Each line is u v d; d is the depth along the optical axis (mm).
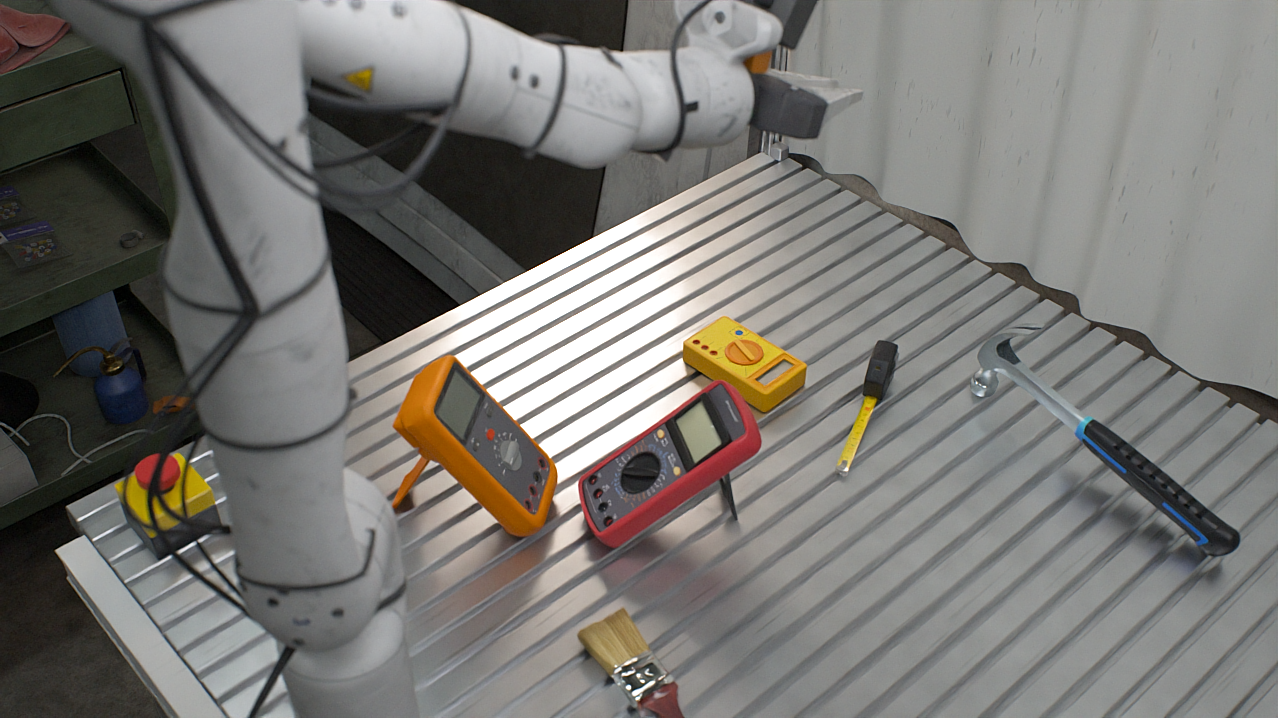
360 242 2967
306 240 715
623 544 1300
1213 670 1196
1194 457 1389
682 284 1614
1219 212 1376
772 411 1443
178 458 1314
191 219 670
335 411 789
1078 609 1239
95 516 1338
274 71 645
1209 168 1369
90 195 2270
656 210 1733
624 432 1418
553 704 1160
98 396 2311
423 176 2746
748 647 1206
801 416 1437
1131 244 1487
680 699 1164
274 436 771
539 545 1298
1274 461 1385
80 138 1914
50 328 2535
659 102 929
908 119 1662
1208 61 1331
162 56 595
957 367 1497
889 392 1466
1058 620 1229
